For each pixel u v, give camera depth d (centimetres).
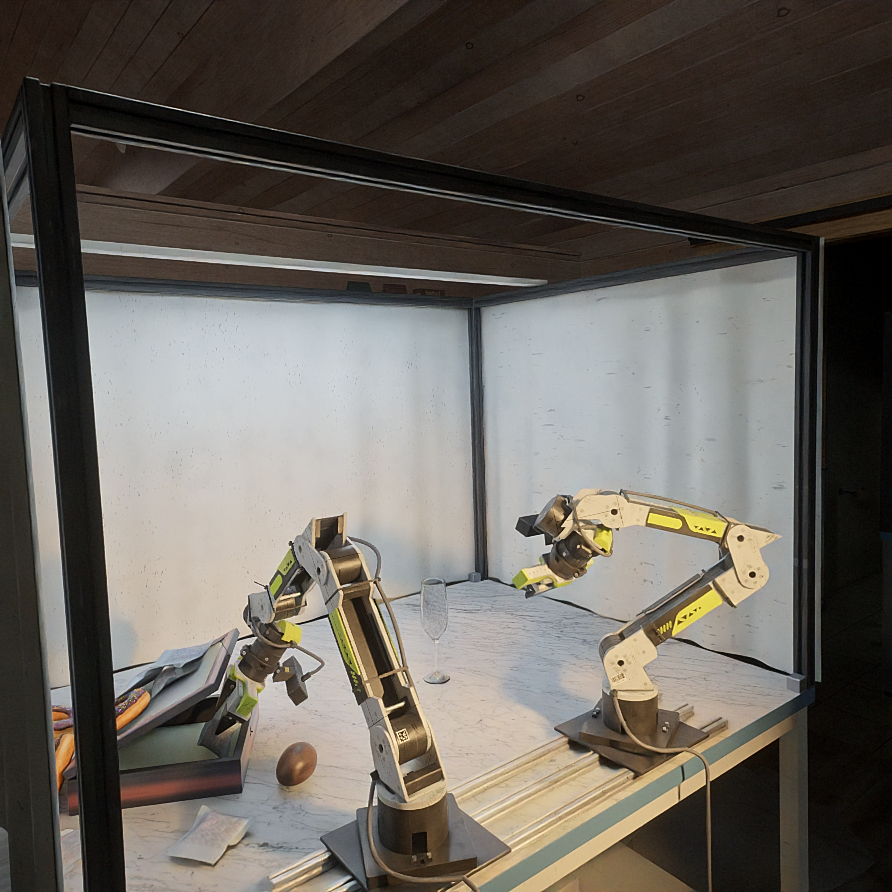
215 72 333.8
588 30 246.1
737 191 288.0
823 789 247.7
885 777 254.3
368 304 199.4
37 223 57.5
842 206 253.3
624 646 118.3
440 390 217.3
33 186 57.5
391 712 98.5
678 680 147.5
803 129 251.5
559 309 194.6
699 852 216.4
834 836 221.6
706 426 159.6
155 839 101.9
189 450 169.4
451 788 107.9
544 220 360.3
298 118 358.8
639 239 326.3
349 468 196.3
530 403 205.7
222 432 174.7
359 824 96.6
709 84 248.3
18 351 57.5
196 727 132.3
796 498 140.5
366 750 123.5
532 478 206.6
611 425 181.1
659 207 106.0
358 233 274.1
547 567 122.7
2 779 105.1
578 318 189.5
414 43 281.9
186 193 492.4
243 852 98.2
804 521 139.6
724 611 160.5
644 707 117.4
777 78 236.6
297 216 256.6
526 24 253.4
